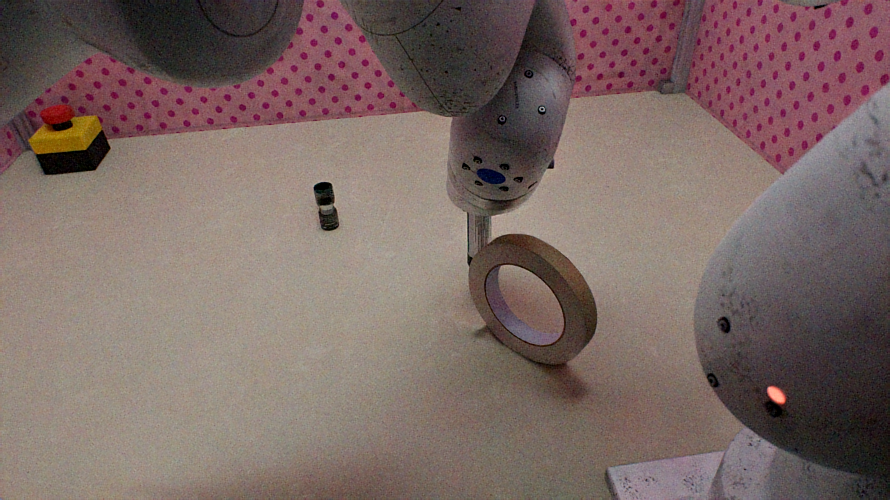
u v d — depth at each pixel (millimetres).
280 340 543
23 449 458
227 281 615
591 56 925
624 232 658
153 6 187
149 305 590
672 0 888
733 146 809
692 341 522
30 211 743
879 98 118
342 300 584
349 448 448
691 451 434
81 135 795
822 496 267
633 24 903
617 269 606
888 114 113
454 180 458
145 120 895
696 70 919
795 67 701
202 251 660
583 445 442
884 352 117
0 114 280
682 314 550
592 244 642
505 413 468
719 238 642
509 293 583
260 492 421
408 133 881
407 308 571
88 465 445
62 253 667
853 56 615
